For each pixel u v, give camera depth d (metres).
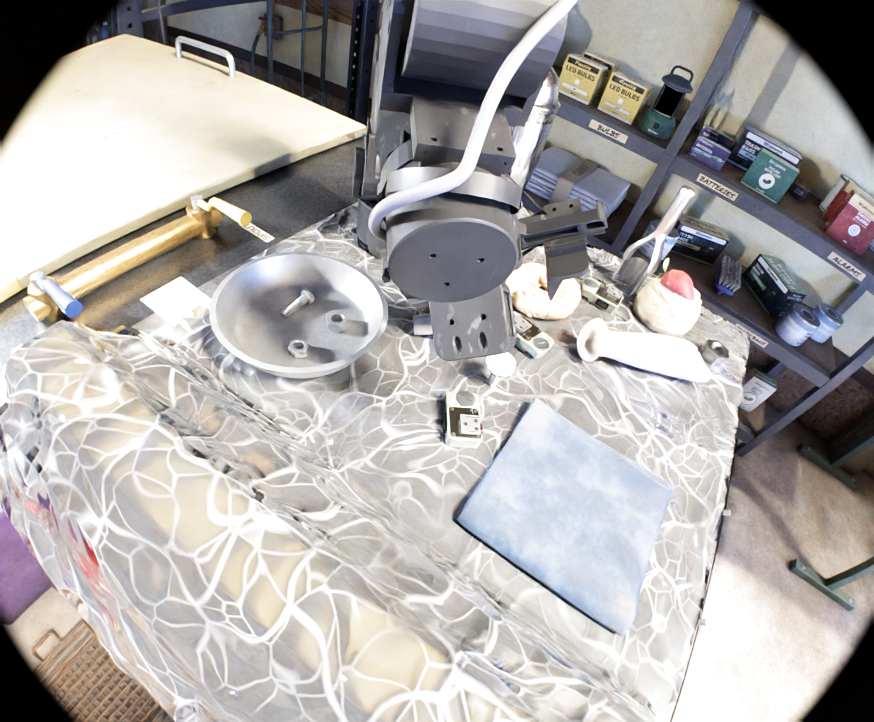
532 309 0.486
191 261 0.451
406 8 0.154
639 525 0.350
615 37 1.427
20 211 0.423
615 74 1.220
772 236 1.531
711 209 1.608
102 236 0.427
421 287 0.215
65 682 0.810
